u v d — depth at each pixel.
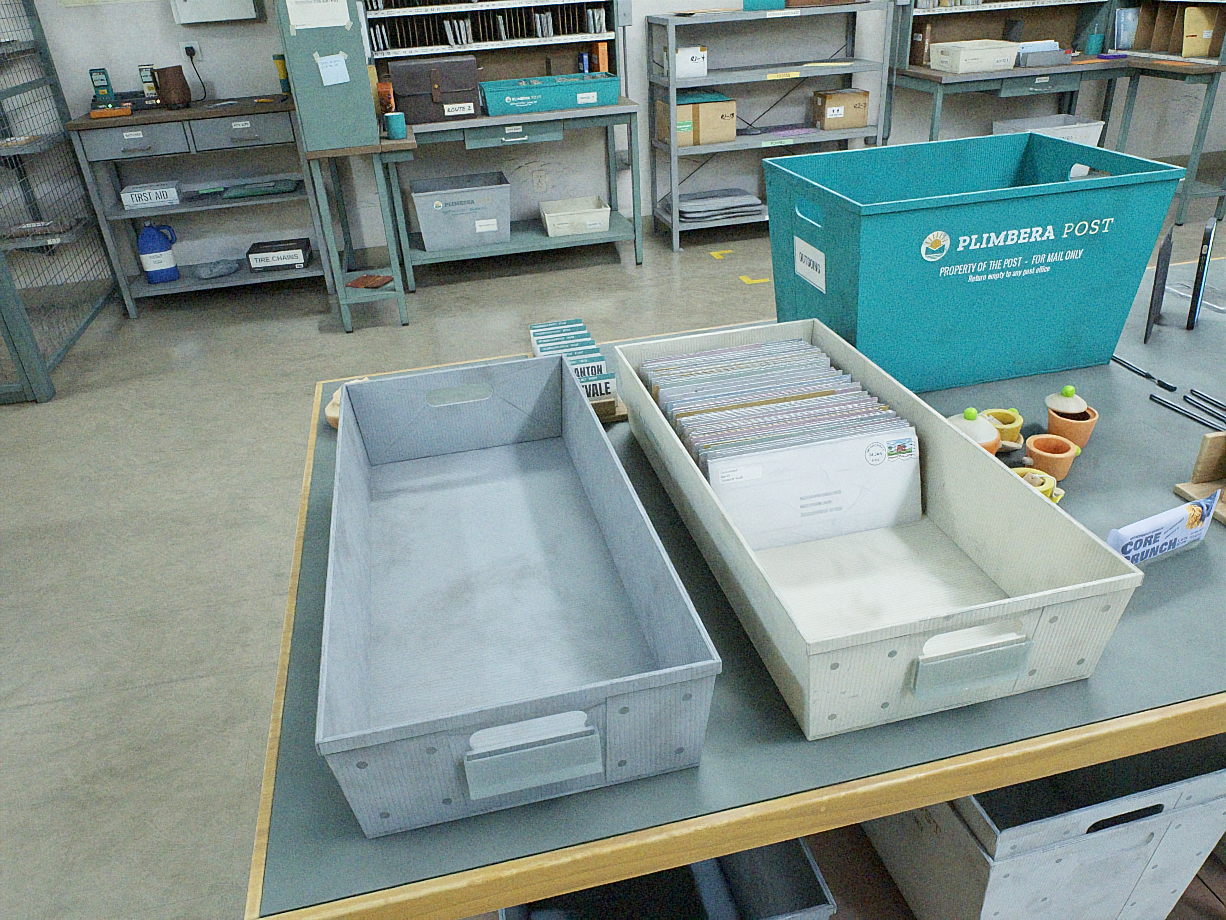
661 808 0.699
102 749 1.880
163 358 3.856
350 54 3.461
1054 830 0.943
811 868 0.951
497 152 4.775
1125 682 0.787
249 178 4.563
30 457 3.098
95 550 2.555
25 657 2.157
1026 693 0.782
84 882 1.599
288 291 4.584
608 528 0.994
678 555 0.993
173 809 1.732
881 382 1.098
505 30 4.392
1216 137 5.705
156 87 4.098
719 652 0.851
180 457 3.032
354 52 3.461
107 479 2.925
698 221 4.779
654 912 1.223
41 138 4.114
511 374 1.197
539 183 4.891
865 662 0.706
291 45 3.403
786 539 0.986
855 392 1.090
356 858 0.675
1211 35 4.471
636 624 0.886
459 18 4.420
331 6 3.371
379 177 3.714
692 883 1.258
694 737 0.709
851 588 0.917
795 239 1.360
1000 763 0.728
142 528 2.646
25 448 3.162
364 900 0.644
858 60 4.771
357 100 3.541
